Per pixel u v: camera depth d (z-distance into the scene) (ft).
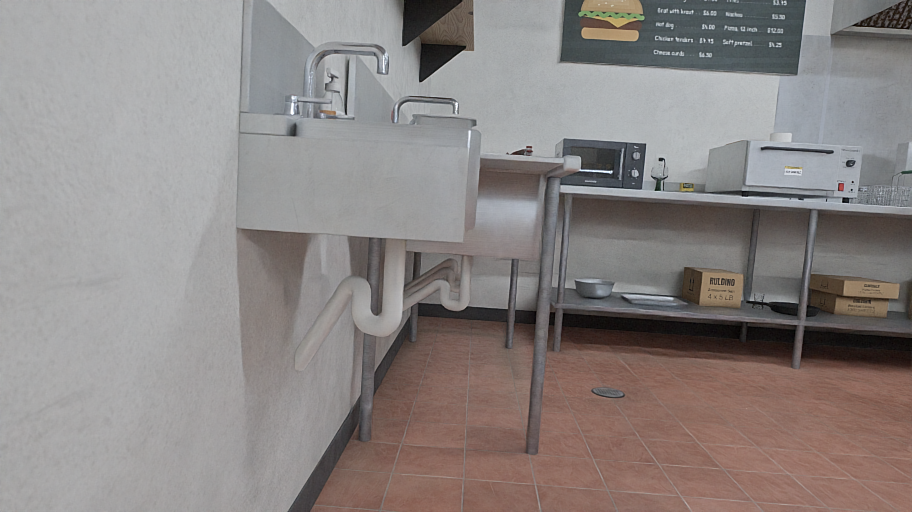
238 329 2.951
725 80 12.167
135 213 1.993
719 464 5.989
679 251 12.509
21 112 1.472
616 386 8.495
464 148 2.757
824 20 11.994
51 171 1.589
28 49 1.480
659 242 12.508
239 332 2.967
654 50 12.095
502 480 5.319
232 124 2.715
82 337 1.763
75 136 1.673
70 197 1.670
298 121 2.844
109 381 1.912
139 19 1.939
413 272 10.329
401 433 6.246
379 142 2.770
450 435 6.280
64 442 1.715
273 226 2.822
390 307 3.443
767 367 10.242
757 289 12.522
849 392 8.995
